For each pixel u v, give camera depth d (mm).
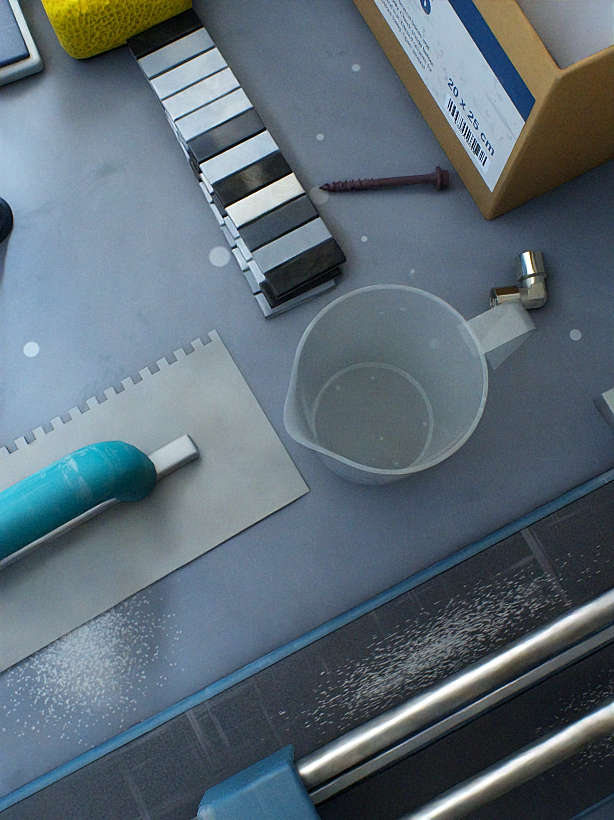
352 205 525
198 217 524
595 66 379
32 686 468
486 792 381
